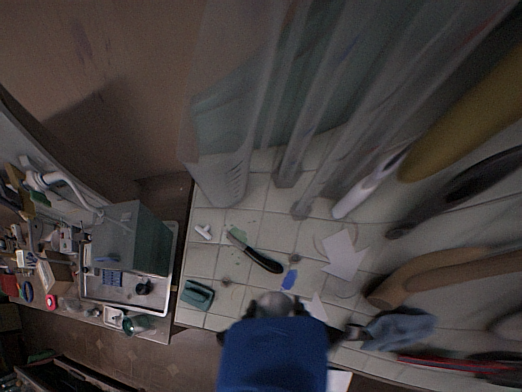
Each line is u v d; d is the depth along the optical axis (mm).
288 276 387
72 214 455
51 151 250
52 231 693
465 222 254
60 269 693
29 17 257
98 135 340
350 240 302
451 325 290
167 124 297
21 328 2841
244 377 123
